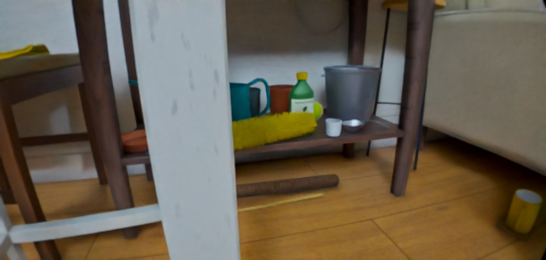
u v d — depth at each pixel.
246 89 0.686
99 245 0.604
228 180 0.102
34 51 0.637
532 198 0.591
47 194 0.821
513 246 0.542
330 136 0.707
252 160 1.078
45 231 0.458
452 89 0.890
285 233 0.657
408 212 0.720
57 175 0.912
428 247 0.582
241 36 0.942
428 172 0.948
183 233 0.102
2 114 0.409
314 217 0.717
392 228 0.659
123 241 0.623
